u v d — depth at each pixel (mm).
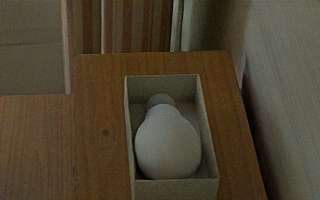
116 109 708
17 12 1350
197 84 687
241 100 715
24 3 1337
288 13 603
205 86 730
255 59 726
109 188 637
